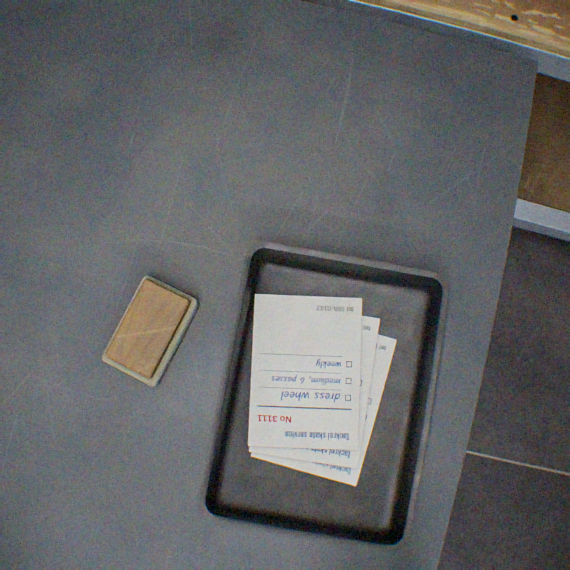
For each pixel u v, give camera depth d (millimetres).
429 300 785
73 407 768
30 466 755
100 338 783
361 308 781
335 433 756
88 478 753
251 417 759
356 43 851
